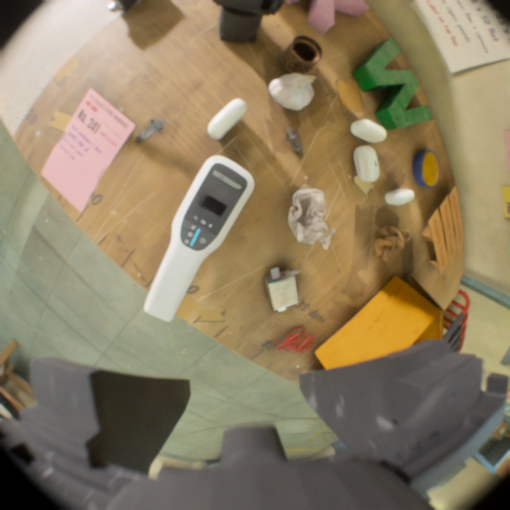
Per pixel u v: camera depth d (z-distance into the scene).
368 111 0.290
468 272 0.583
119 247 0.251
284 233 0.316
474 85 0.192
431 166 0.331
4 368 0.639
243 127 0.252
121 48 0.160
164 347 1.200
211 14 0.176
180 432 1.560
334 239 0.345
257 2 0.113
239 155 0.263
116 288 1.001
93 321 1.005
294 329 0.375
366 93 0.278
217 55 0.206
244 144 0.260
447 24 0.134
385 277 0.417
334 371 0.073
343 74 0.258
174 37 0.178
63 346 0.970
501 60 0.100
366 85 0.256
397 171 0.343
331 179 0.310
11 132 0.129
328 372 0.077
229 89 0.229
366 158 0.274
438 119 0.339
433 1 0.111
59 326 0.929
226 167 0.211
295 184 0.297
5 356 0.619
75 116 0.172
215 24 0.185
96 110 0.179
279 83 0.211
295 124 0.268
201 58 0.202
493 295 0.440
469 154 0.324
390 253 0.399
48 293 0.855
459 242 0.444
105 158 0.210
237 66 0.219
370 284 0.407
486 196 0.345
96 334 1.033
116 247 0.250
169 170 0.243
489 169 0.292
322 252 0.346
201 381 1.377
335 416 0.067
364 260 0.380
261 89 0.239
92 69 0.156
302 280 0.351
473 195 0.387
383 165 0.330
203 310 0.317
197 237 0.224
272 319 0.360
